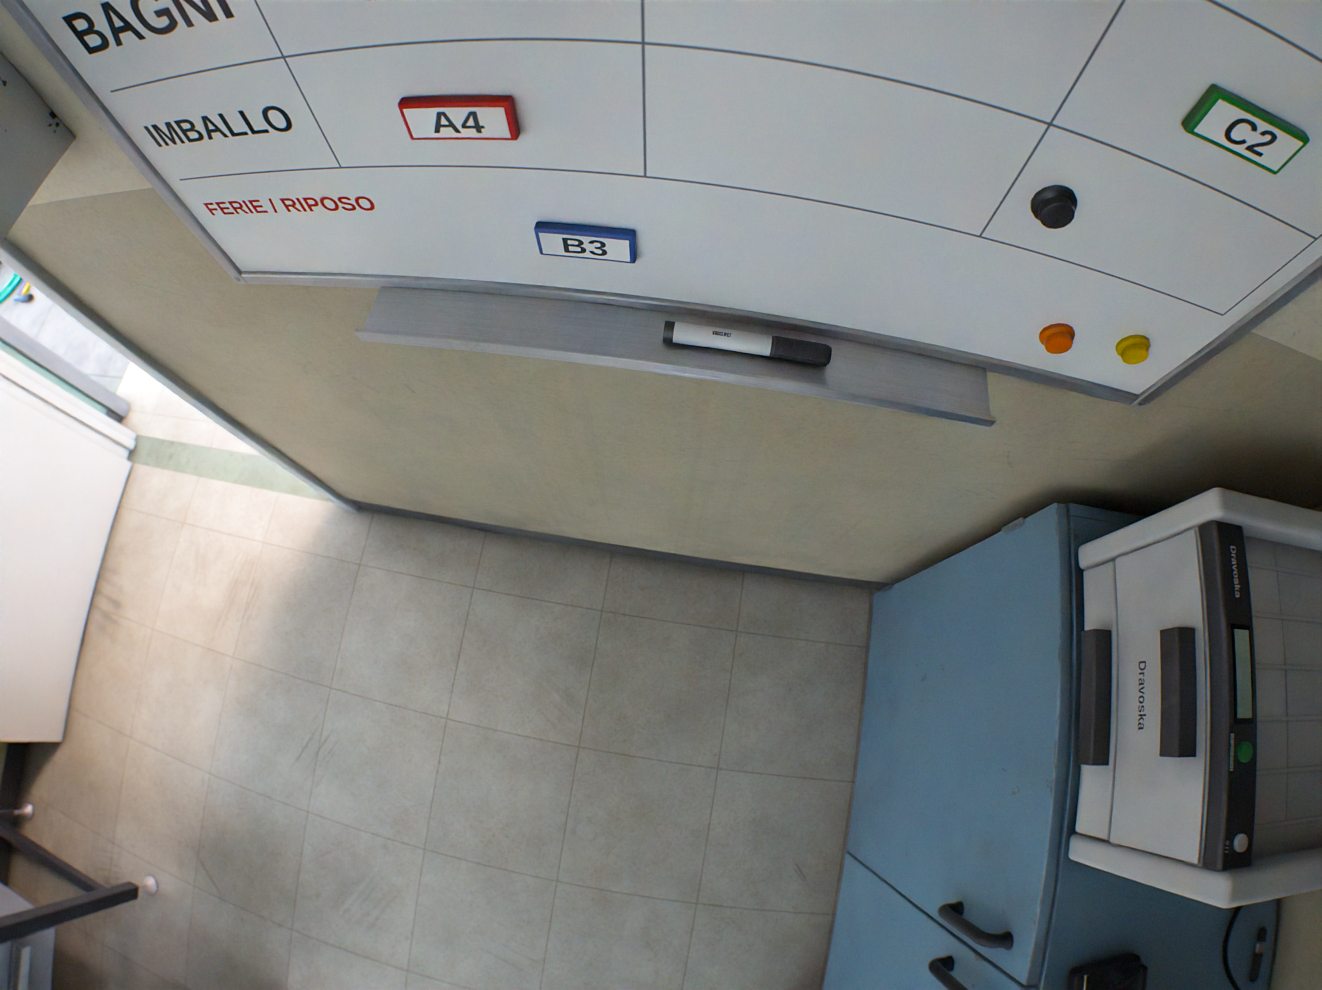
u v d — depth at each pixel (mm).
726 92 283
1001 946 536
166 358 736
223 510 1484
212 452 1544
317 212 408
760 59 260
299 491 1506
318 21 249
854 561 1214
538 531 1390
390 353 652
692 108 297
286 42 260
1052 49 212
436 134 321
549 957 1141
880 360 471
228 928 1109
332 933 1131
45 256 487
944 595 967
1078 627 619
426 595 1420
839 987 970
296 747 1283
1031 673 662
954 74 243
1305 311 310
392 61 278
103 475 1406
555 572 1445
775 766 1298
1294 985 414
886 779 1047
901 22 224
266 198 393
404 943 1136
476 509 1288
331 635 1380
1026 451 631
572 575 1443
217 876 1154
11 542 1084
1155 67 199
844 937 1028
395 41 265
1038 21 202
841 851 1229
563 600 1423
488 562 1450
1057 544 657
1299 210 232
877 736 1145
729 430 720
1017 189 299
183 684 1318
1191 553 448
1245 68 178
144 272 519
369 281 489
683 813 1262
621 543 1370
